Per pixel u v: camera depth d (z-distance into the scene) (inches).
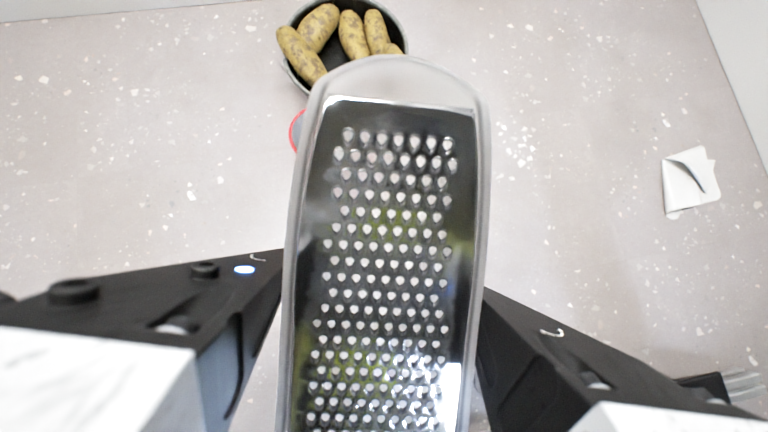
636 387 2.20
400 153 2.83
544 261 17.52
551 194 18.32
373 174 2.88
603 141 19.27
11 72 17.16
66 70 17.43
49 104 16.99
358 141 2.78
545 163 18.67
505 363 2.86
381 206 2.98
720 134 20.04
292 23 16.89
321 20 16.87
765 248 18.76
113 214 16.17
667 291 17.76
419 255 3.14
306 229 3.01
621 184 18.81
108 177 16.50
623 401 1.98
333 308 3.20
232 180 16.99
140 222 16.20
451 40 19.78
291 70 16.80
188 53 18.20
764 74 19.07
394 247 3.10
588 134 19.28
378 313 3.24
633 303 17.46
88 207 16.14
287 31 15.48
